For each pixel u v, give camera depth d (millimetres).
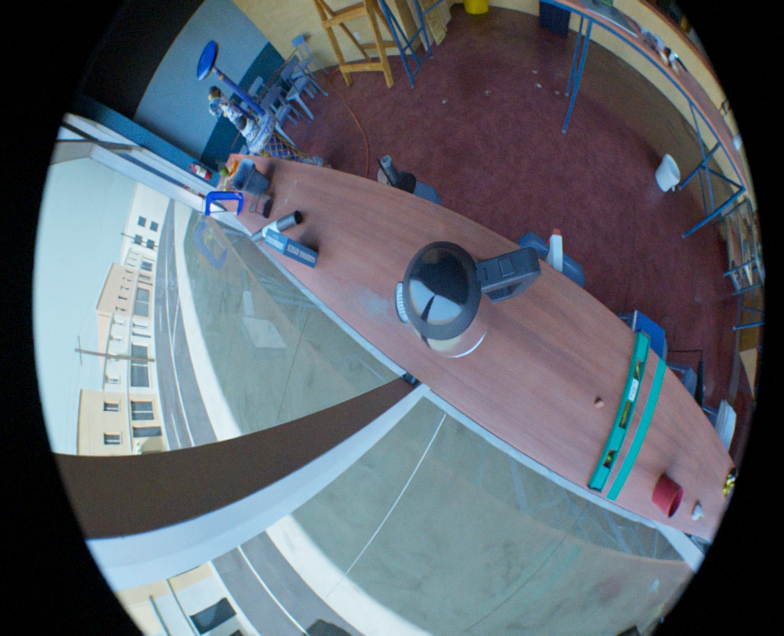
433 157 1715
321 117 2443
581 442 316
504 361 416
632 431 251
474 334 280
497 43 1594
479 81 1632
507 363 413
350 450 255
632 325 479
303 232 680
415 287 252
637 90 779
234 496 89
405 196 549
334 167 2150
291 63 1745
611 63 931
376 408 333
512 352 412
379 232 564
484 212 1503
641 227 924
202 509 63
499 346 424
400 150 1851
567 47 1218
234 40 1611
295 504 166
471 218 1536
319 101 2561
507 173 1458
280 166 821
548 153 1329
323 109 2467
